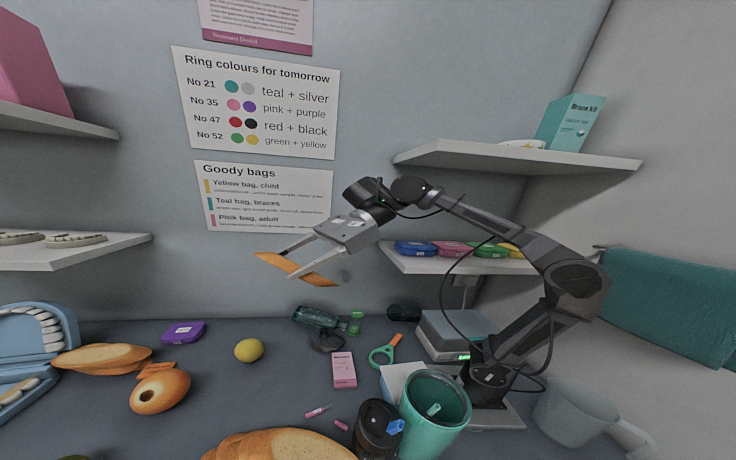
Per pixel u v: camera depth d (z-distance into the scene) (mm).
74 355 437
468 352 540
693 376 316
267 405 412
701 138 319
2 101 270
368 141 486
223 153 462
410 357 555
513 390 443
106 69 381
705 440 304
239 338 581
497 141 521
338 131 470
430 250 465
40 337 443
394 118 471
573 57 460
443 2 395
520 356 359
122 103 405
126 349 462
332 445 282
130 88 397
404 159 437
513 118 501
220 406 404
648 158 370
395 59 425
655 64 367
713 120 310
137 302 601
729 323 256
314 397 433
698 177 320
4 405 362
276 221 542
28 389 389
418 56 427
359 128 472
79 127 356
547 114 437
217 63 394
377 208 376
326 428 379
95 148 431
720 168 303
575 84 484
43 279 539
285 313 684
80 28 356
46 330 435
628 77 399
